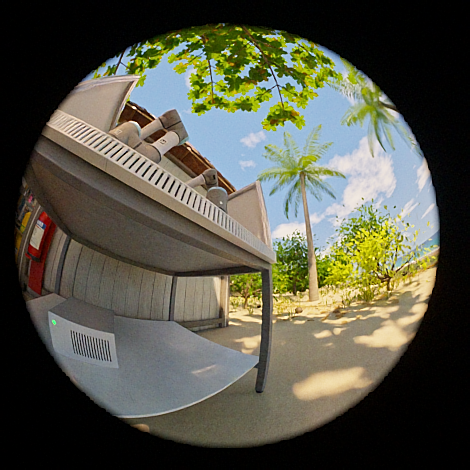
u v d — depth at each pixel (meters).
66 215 0.184
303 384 0.177
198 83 1.423
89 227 0.282
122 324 0.422
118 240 0.386
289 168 6.968
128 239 0.365
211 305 1.500
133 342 0.298
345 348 0.290
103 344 0.113
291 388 0.181
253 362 0.313
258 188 0.779
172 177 0.171
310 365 0.315
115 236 0.348
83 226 0.274
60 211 0.151
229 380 0.198
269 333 0.371
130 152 0.111
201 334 1.084
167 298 1.076
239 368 0.274
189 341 0.506
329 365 0.226
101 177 0.100
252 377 0.346
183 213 0.201
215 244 0.274
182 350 0.383
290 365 0.392
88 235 0.368
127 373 0.099
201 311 1.344
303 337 0.776
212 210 0.233
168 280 1.159
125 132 0.158
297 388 0.165
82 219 0.225
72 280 0.355
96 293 0.523
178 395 0.096
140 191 0.146
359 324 0.466
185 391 0.120
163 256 0.535
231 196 0.947
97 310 0.231
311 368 0.282
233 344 0.862
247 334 1.142
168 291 1.115
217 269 0.708
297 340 0.749
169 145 0.333
